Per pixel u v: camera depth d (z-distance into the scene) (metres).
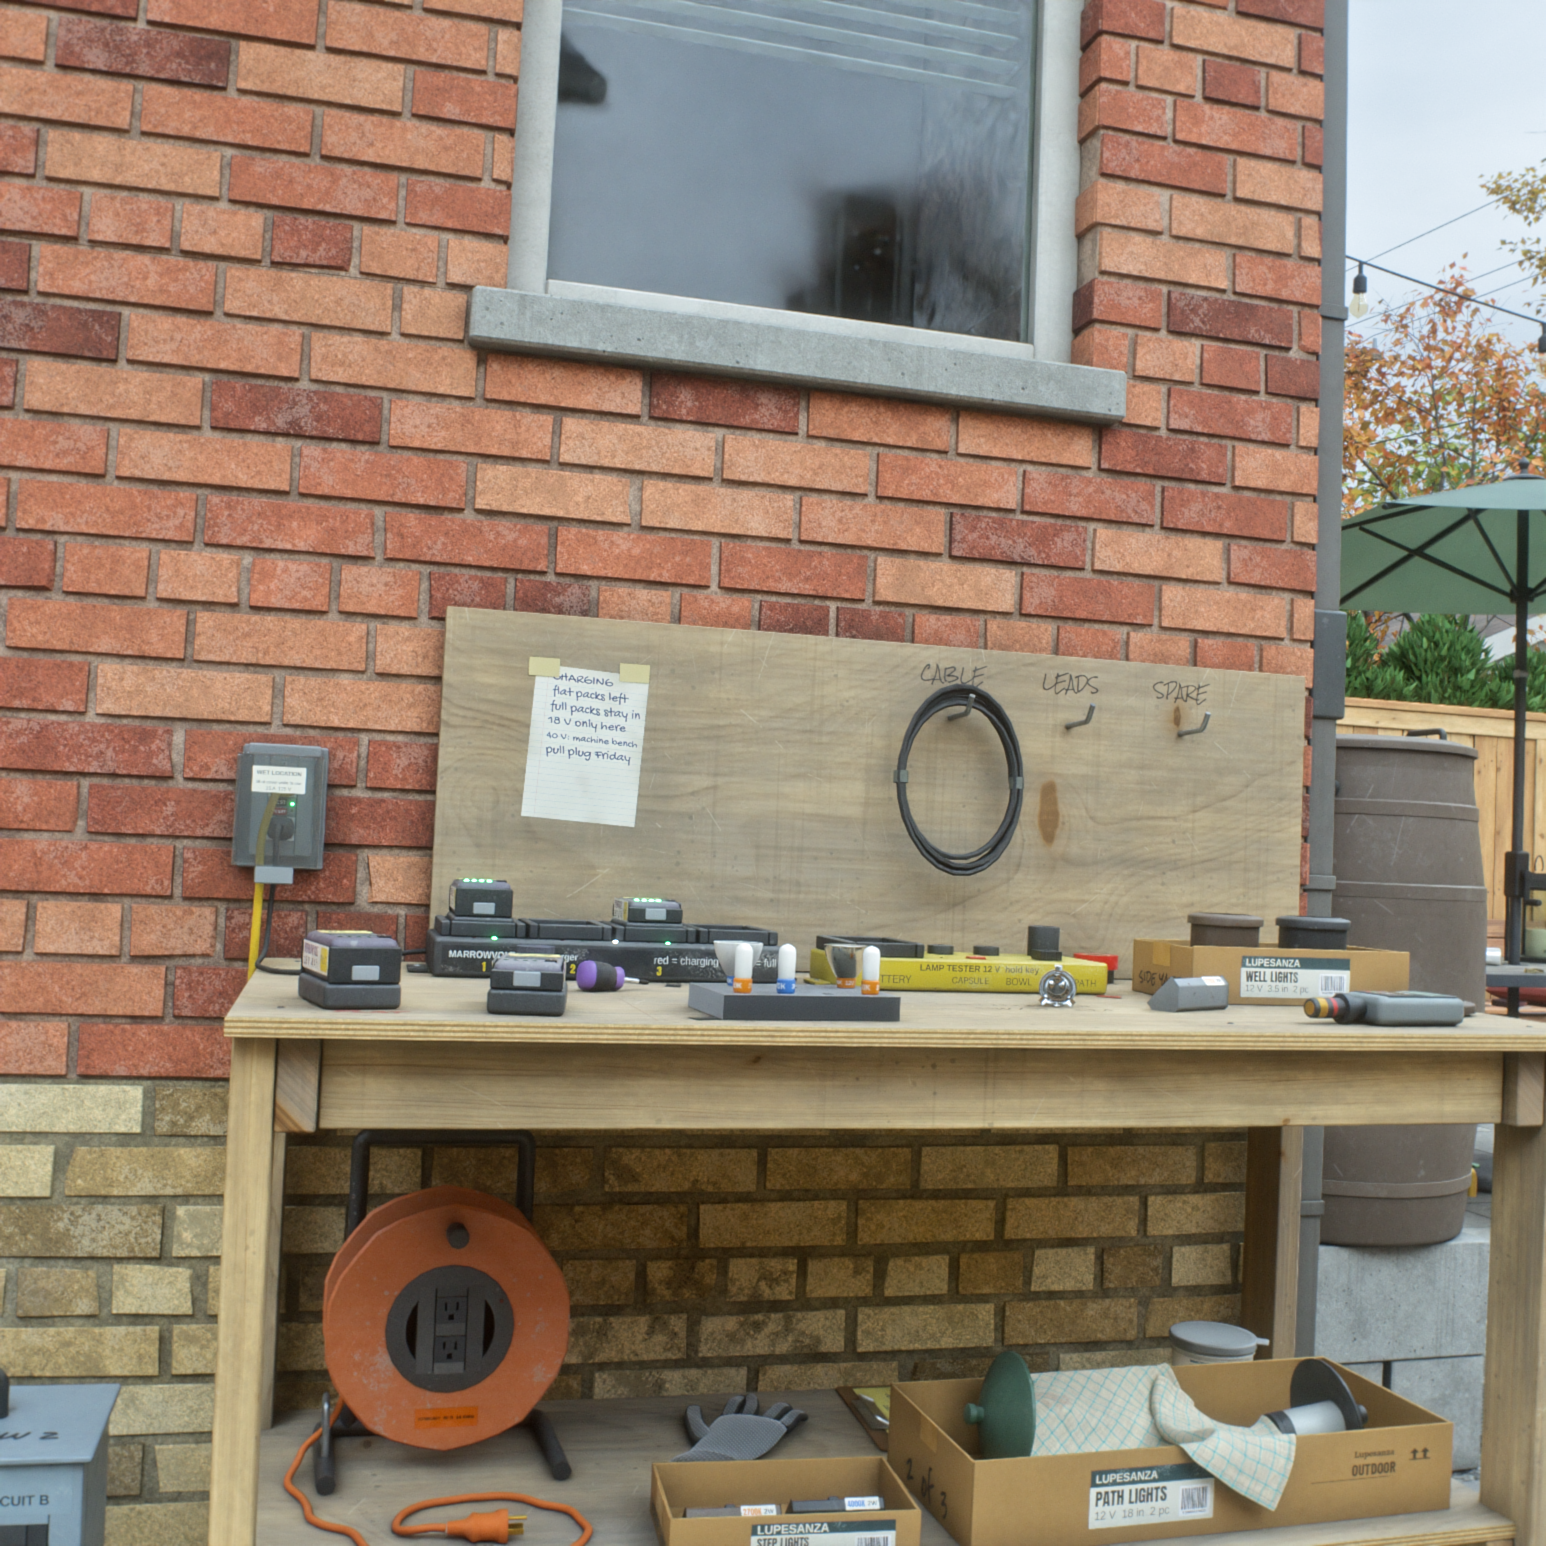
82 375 1.959
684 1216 2.120
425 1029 1.402
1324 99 2.474
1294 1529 1.708
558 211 3.338
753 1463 1.712
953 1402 1.874
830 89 3.506
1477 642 8.988
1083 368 2.282
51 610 1.942
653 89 3.401
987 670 2.225
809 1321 2.160
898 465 2.236
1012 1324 2.237
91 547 1.956
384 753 2.040
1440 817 2.659
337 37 2.054
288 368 2.024
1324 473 2.448
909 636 2.239
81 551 1.953
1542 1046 1.707
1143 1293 2.295
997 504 2.272
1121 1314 2.281
